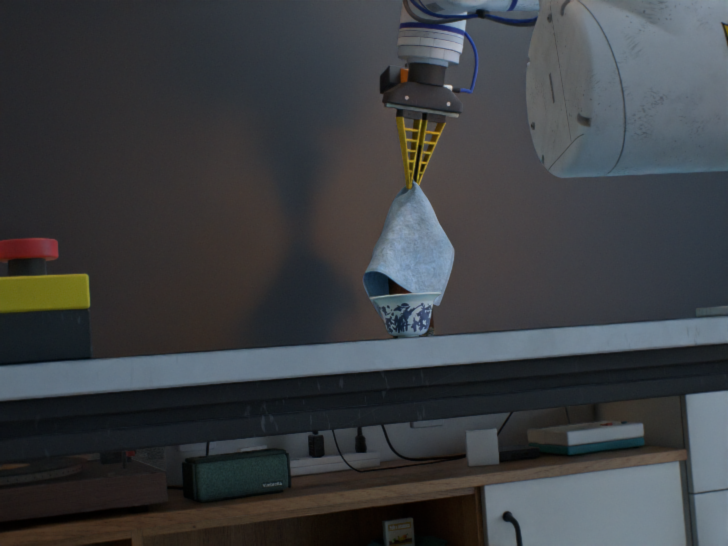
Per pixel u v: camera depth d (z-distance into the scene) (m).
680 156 0.970
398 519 2.297
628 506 2.284
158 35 1.849
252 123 1.896
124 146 1.814
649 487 2.307
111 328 1.783
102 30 1.816
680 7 0.942
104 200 1.795
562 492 2.229
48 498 1.871
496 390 0.775
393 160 1.987
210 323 1.842
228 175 1.874
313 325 1.907
